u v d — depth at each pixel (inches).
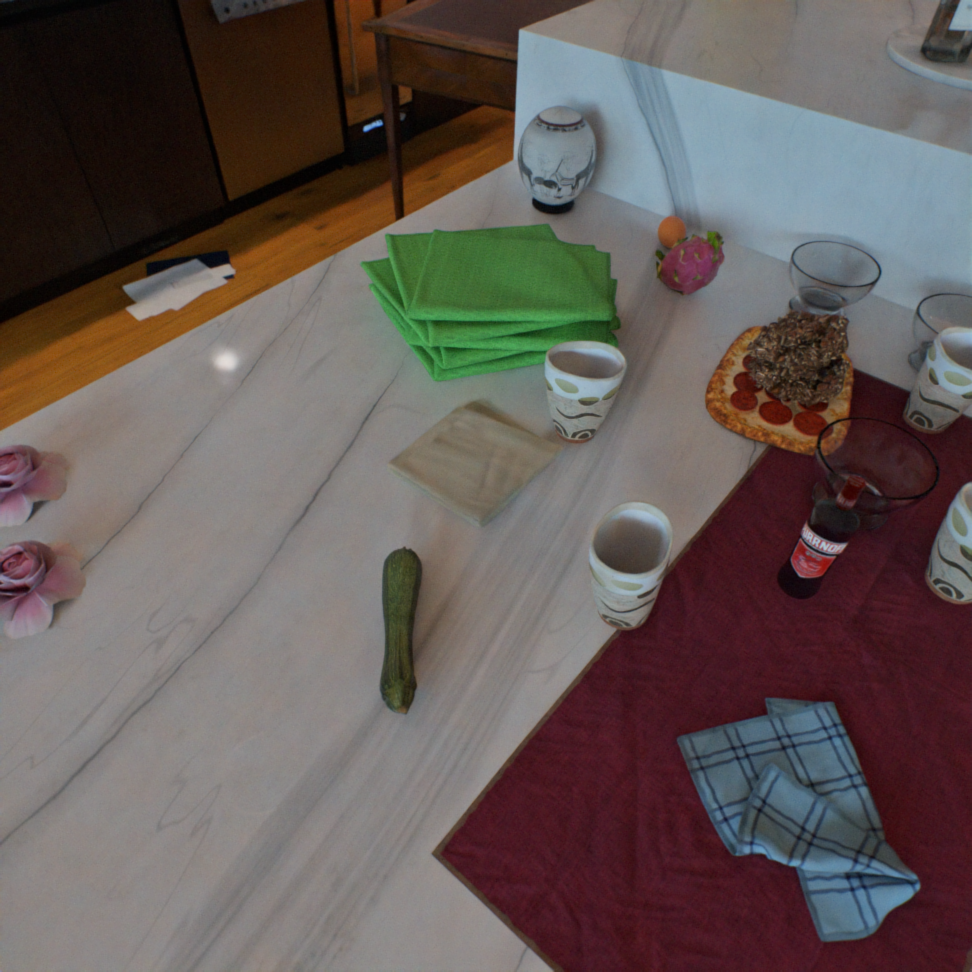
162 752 24.04
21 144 85.31
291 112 111.08
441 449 33.24
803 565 27.03
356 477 32.46
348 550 29.73
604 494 32.00
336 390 36.42
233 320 40.26
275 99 107.92
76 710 24.97
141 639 26.84
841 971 20.17
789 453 33.83
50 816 22.64
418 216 48.41
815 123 39.73
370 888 21.42
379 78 92.08
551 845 22.25
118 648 26.58
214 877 21.55
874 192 39.78
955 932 20.85
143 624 27.27
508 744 24.39
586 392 31.13
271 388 36.45
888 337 40.10
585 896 21.33
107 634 26.96
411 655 25.80
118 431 34.21
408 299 36.28
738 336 39.96
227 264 106.12
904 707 25.45
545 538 30.30
